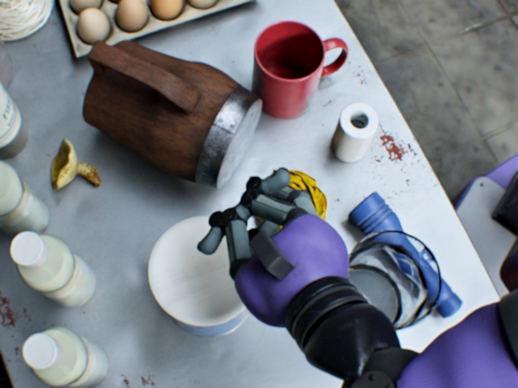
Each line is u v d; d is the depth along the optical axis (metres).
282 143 0.780
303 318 0.439
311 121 0.790
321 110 0.795
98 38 0.787
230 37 0.826
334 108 0.797
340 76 0.811
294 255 0.467
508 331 0.336
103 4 0.809
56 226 0.739
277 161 0.772
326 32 0.832
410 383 0.362
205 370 0.691
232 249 0.511
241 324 0.708
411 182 0.767
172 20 0.825
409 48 1.705
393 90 1.660
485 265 1.256
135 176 0.761
